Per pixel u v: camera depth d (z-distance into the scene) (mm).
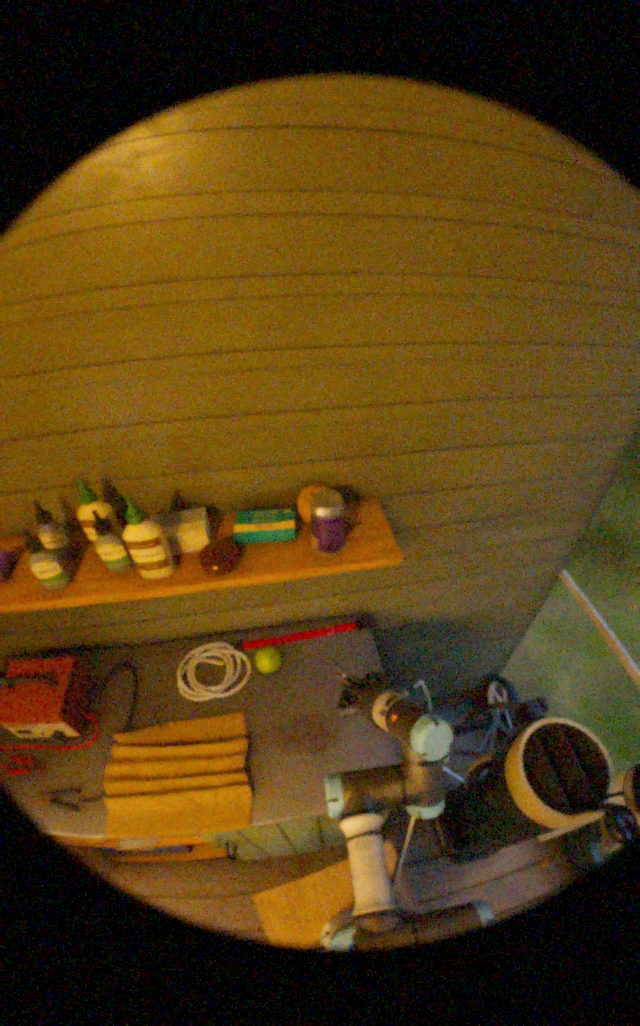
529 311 670
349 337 646
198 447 722
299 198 498
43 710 779
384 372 698
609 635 1061
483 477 915
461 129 464
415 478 876
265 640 1090
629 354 761
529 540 1114
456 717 1728
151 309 555
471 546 1076
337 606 1136
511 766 822
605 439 908
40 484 698
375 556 743
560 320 691
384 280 593
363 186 504
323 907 656
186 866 1240
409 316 641
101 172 421
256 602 1051
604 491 1041
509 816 857
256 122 425
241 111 411
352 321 629
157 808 748
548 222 568
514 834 888
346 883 695
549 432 864
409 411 757
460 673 1628
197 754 836
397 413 754
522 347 711
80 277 503
